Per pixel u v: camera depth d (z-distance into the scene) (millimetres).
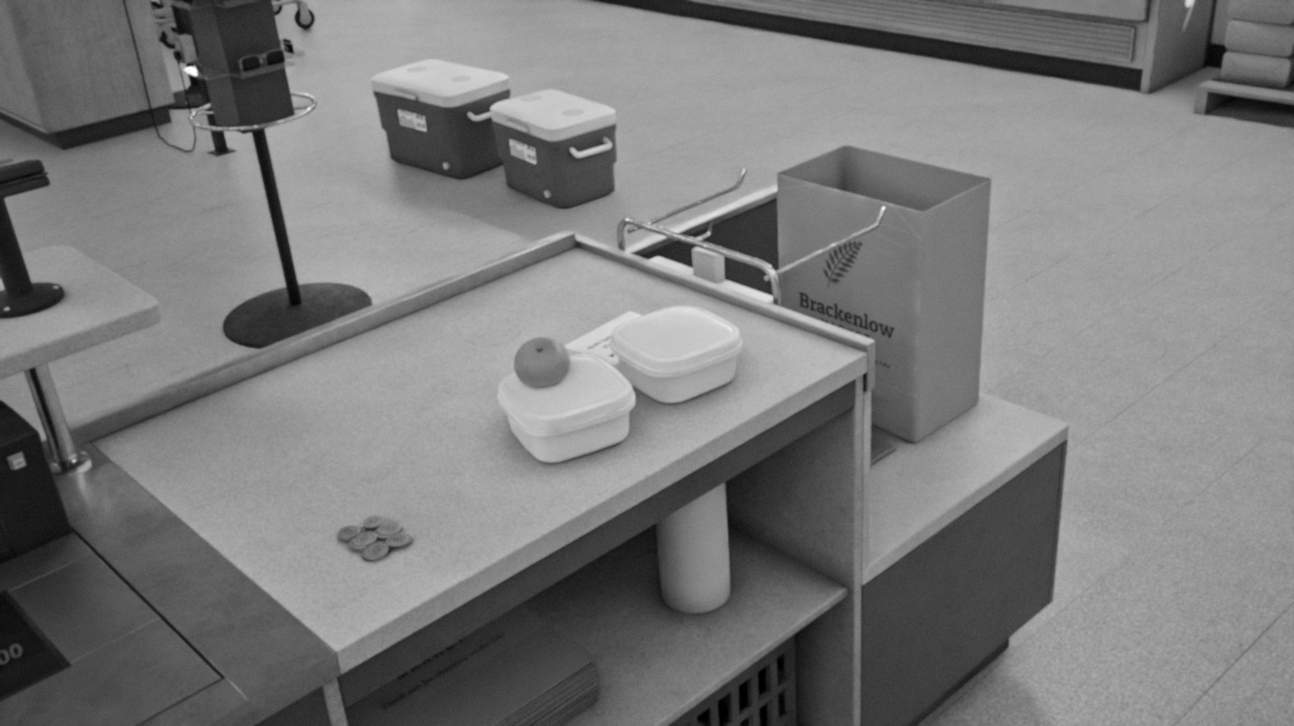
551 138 4596
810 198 2179
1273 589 2584
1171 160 4753
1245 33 5023
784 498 1951
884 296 2137
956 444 2198
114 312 1485
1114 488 2928
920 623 2081
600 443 1553
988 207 2136
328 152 5565
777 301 1879
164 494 1544
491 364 1785
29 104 5795
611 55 6704
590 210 4728
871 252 2122
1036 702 2348
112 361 3878
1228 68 5118
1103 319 3668
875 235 2103
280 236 3931
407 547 1411
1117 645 2468
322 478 1551
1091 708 2327
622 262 2068
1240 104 5258
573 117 4640
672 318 1712
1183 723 2281
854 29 6521
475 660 1717
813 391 1680
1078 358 3476
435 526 1443
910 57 6256
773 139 5304
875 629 1987
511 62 6718
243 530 1464
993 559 2190
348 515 1475
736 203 2400
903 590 2010
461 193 4988
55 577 1410
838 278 2199
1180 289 3803
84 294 1538
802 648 2057
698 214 4616
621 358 1669
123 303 1506
